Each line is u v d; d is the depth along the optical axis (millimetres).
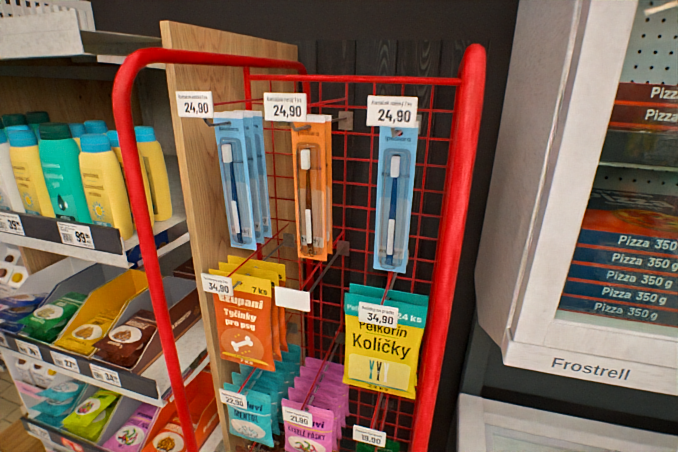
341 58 1014
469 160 350
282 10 1104
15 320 782
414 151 483
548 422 1061
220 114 541
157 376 714
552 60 487
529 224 515
